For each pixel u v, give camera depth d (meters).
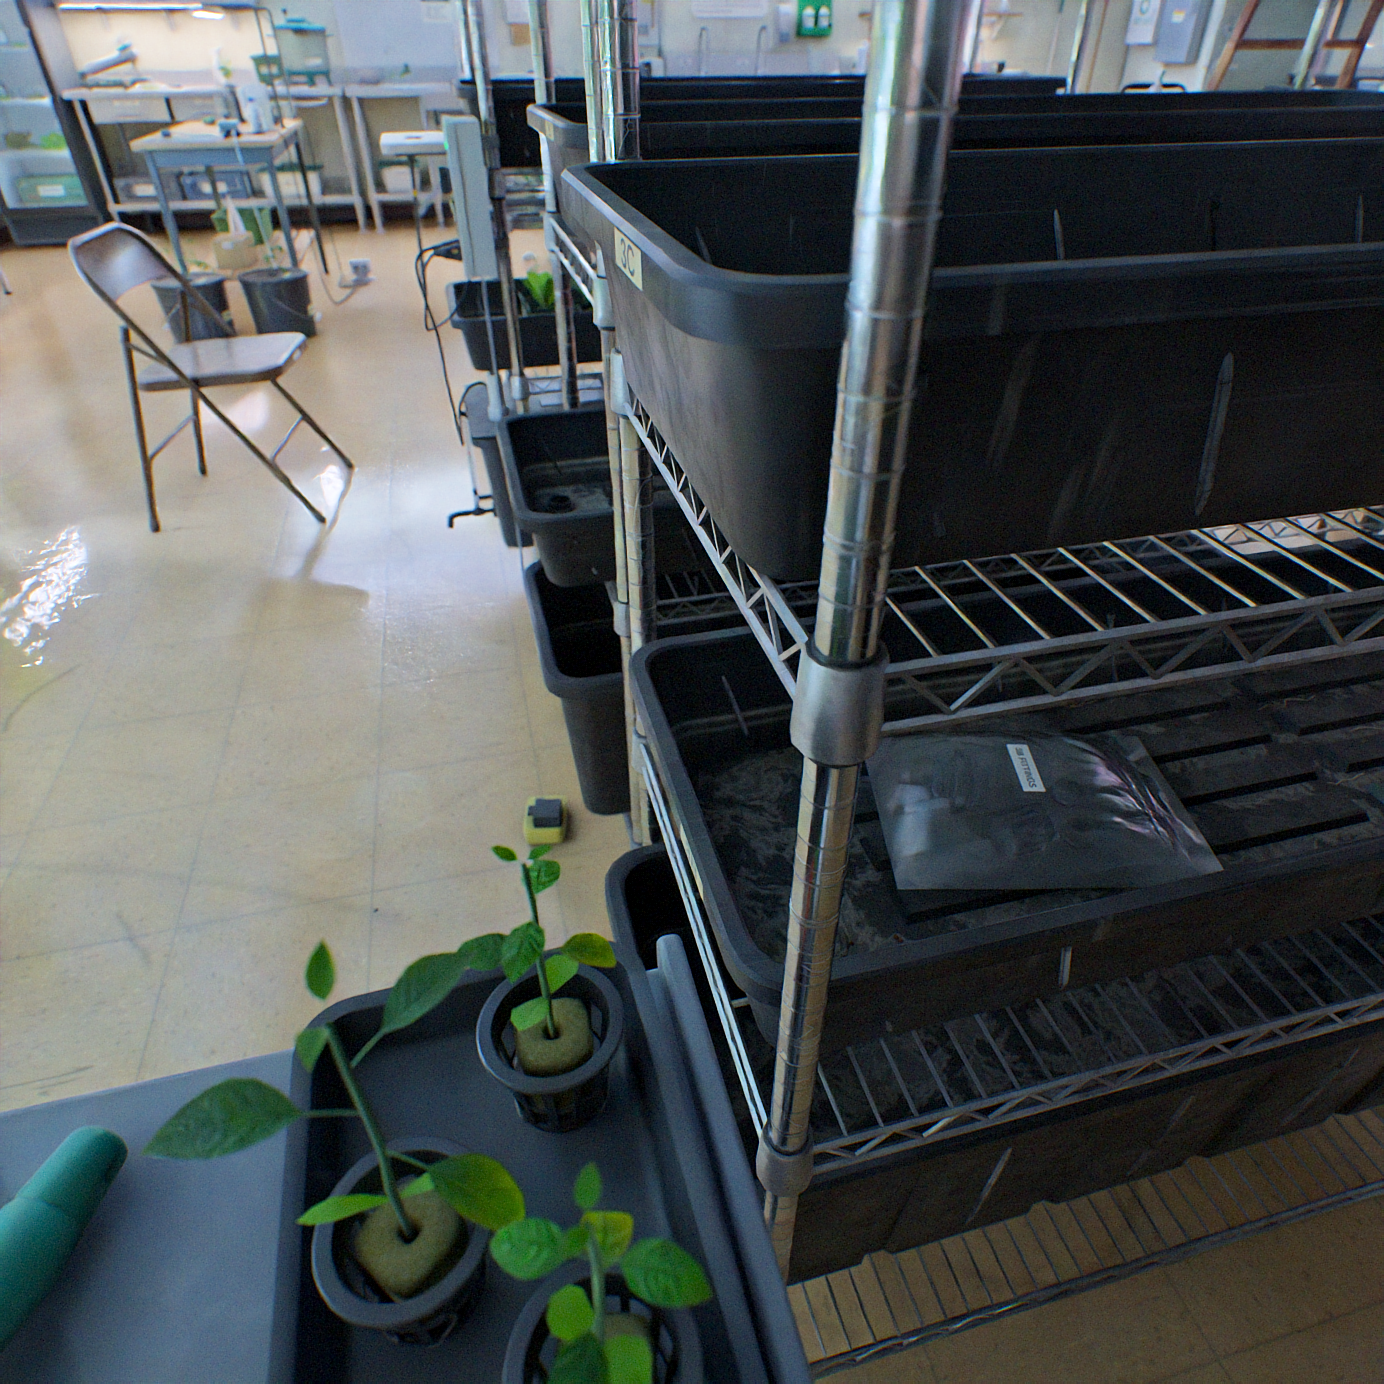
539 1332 0.262
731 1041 0.663
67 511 2.706
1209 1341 0.973
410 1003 0.242
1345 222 0.728
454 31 6.499
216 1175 0.346
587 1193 0.199
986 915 0.716
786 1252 0.657
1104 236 0.684
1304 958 1.198
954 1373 0.951
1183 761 0.868
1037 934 0.546
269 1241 0.327
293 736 1.826
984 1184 0.834
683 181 0.596
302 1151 0.322
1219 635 0.971
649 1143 0.348
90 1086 1.215
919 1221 0.856
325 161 6.818
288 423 3.324
